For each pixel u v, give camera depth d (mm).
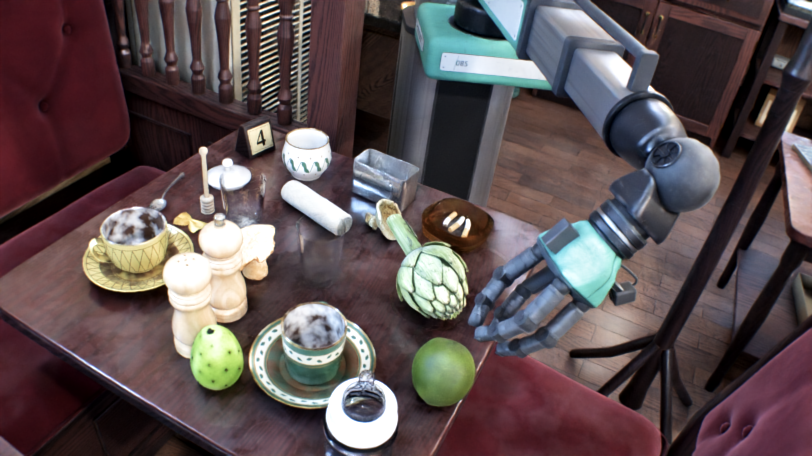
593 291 582
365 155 1000
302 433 635
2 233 1239
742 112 2615
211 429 625
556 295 586
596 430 958
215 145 1075
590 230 592
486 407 975
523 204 2218
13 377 887
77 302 741
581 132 2758
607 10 2627
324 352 641
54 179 1226
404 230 810
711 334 1771
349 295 811
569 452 919
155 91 1328
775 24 2626
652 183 564
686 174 546
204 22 1313
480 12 1142
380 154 998
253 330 742
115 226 789
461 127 1512
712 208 2364
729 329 1798
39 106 1177
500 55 1157
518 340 635
